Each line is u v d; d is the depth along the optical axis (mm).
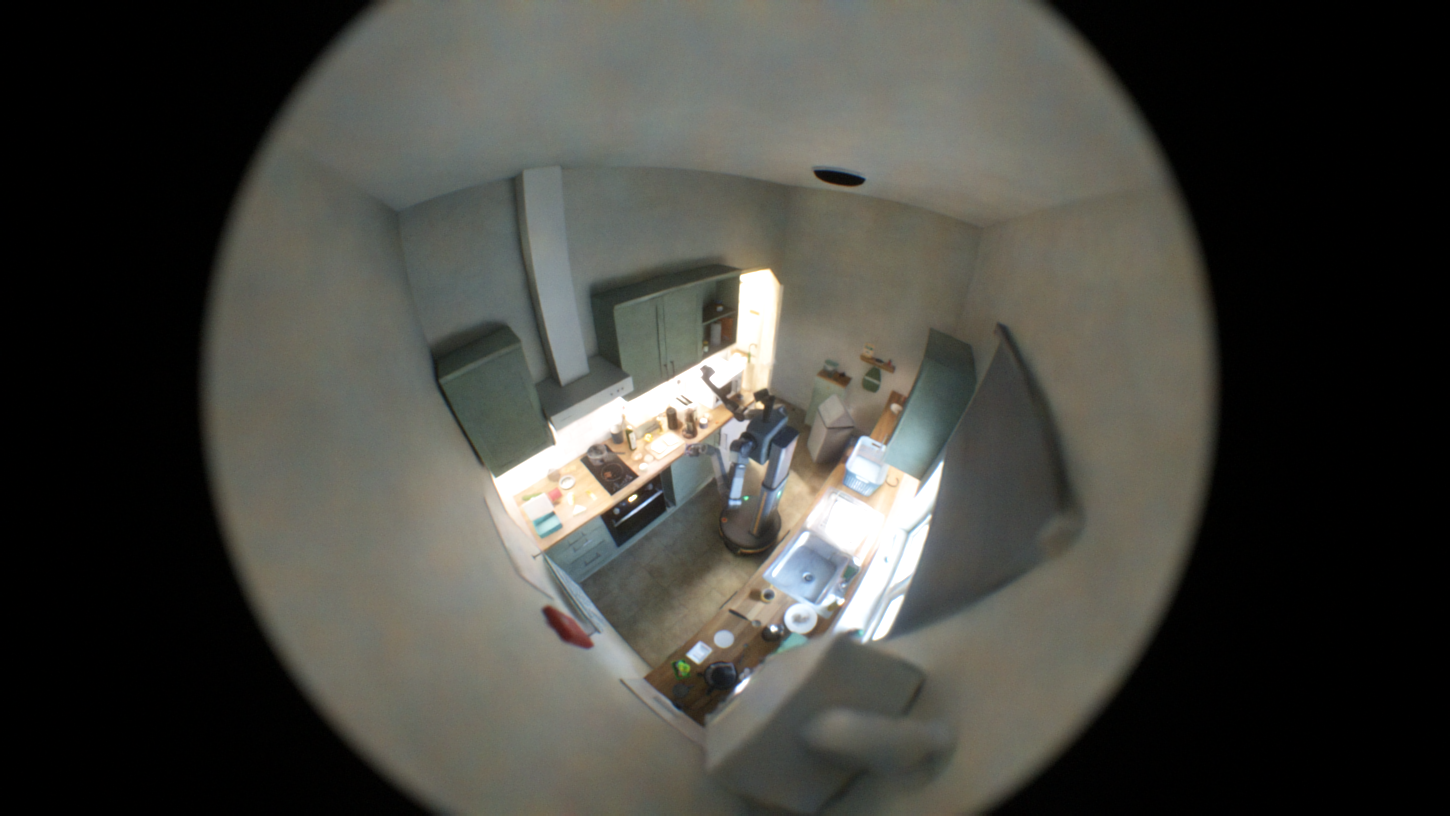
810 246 3200
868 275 2873
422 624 150
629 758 215
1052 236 379
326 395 153
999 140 243
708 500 3053
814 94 406
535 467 2033
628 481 2158
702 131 833
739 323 5503
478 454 1459
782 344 4140
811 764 165
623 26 170
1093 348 205
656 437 2574
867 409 3581
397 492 295
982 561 373
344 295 236
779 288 2850
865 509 1916
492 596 435
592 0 97
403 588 164
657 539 2642
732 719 387
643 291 1924
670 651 1723
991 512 454
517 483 1937
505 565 697
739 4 133
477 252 1185
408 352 694
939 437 1328
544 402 1654
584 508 1884
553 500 1916
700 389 2877
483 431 1337
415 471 422
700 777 245
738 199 2524
